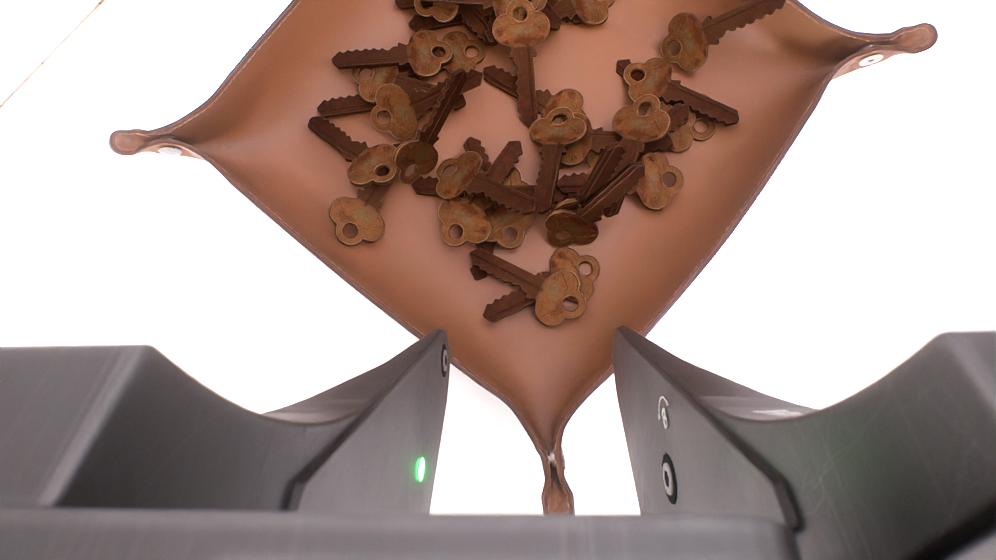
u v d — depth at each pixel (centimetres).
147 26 28.9
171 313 26.5
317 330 25.9
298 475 6.3
